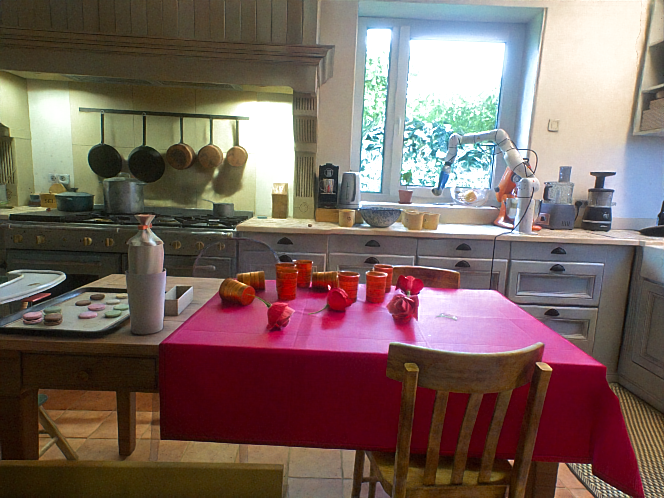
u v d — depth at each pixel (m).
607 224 2.946
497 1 2.960
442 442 1.091
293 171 3.111
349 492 1.642
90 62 2.417
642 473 1.842
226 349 1.068
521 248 2.566
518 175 2.892
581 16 2.982
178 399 1.089
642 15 2.988
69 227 2.378
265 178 3.116
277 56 2.395
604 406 1.059
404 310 1.331
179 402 1.090
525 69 3.237
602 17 2.986
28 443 1.187
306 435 1.098
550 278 2.604
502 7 2.985
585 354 1.127
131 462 0.970
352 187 2.875
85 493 0.950
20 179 2.962
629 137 3.109
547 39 3.001
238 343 1.095
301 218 2.993
